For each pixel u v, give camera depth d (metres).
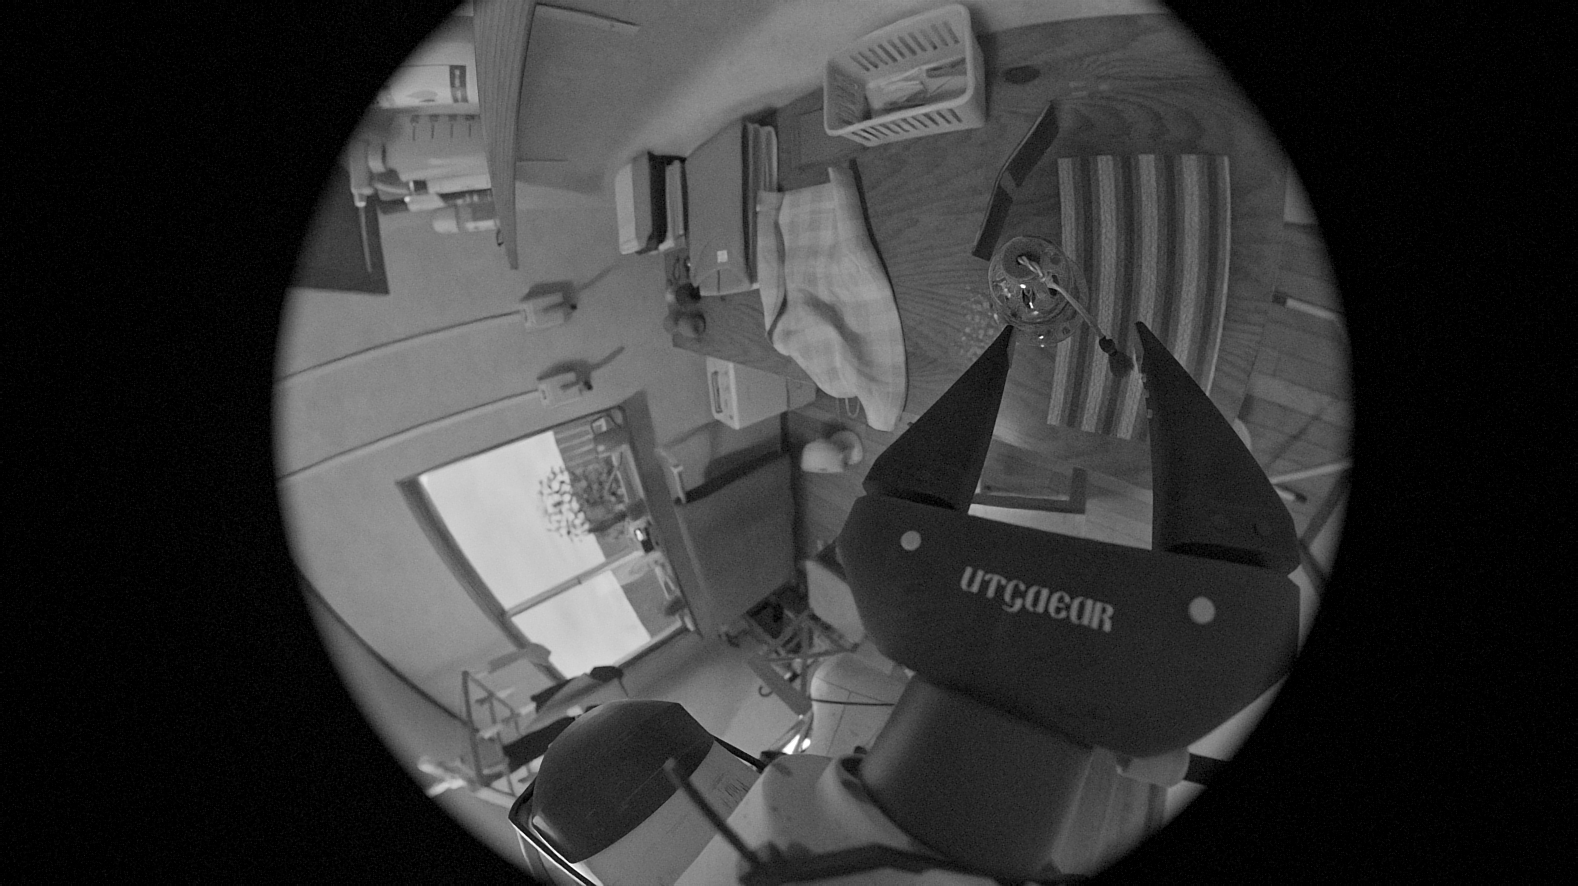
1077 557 0.060
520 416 0.926
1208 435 0.061
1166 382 0.082
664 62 0.285
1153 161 0.176
